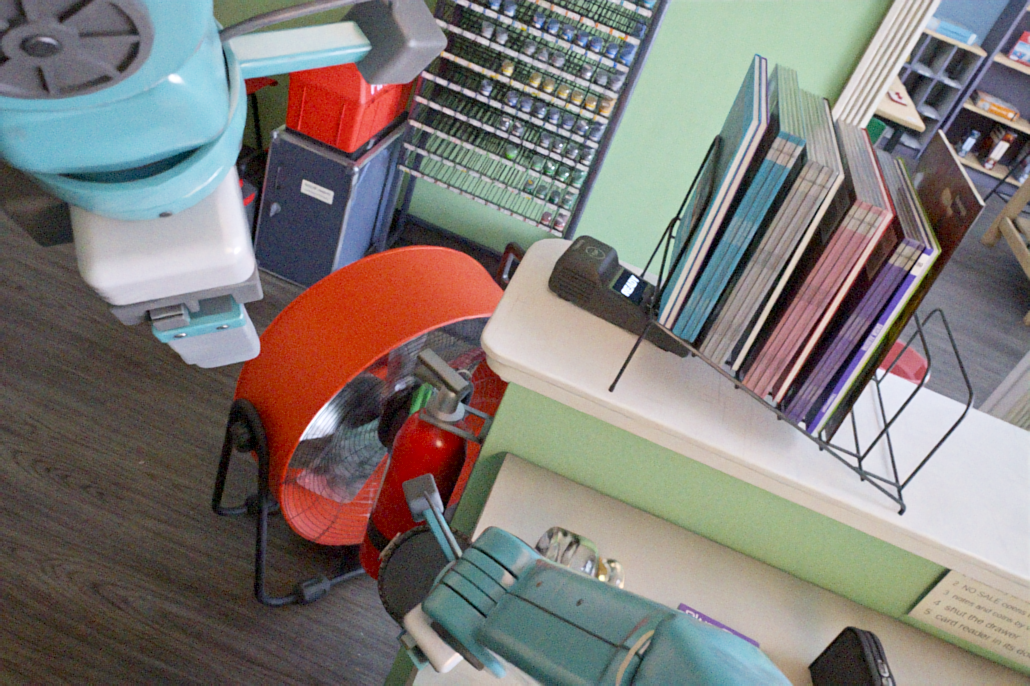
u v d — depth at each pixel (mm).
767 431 897
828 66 2469
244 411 1527
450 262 1672
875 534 858
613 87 2302
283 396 1508
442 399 1133
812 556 1034
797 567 1049
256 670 1655
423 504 603
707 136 2662
